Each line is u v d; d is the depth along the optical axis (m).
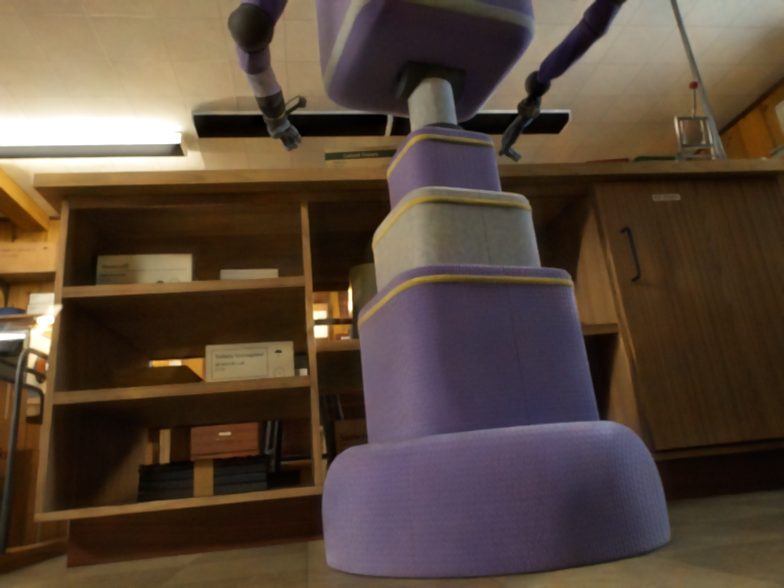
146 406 1.496
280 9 1.243
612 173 1.592
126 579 0.990
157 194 1.466
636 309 1.501
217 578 0.909
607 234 1.563
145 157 3.904
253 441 3.598
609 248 1.551
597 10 1.389
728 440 1.417
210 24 2.831
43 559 1.420
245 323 1.752
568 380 0.947
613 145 4.320
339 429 1.436
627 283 1.522
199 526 1.288
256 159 4.055
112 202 1.445
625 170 1.600
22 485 1.436
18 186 4.097
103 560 1.245
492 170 1.142
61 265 1.379
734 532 0.877
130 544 1.261
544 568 0.721
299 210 1.632
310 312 1.415
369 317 1.100
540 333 0.958
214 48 2.989
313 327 1.404
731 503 1.256
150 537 1.270
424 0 1.116
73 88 3.184
